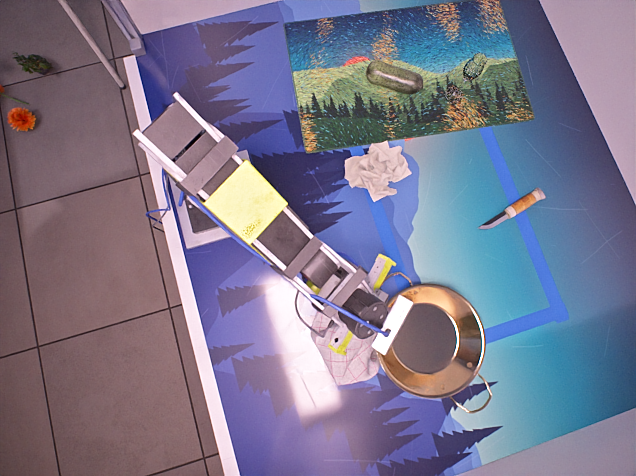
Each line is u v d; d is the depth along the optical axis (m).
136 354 1.439
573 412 0.764
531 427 0.756
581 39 0.860
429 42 0.907
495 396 0.765
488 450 0.746
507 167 0.857
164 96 0.864
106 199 1.546
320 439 0.741
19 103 1.612
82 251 1.504
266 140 0.852
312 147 0.849
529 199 0.823
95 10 1.705
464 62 0.900
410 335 0.781
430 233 0.823
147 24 0.867
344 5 0.922
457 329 0.785
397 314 0.518
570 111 0.888
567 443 0.722
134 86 0.870
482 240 0.824
